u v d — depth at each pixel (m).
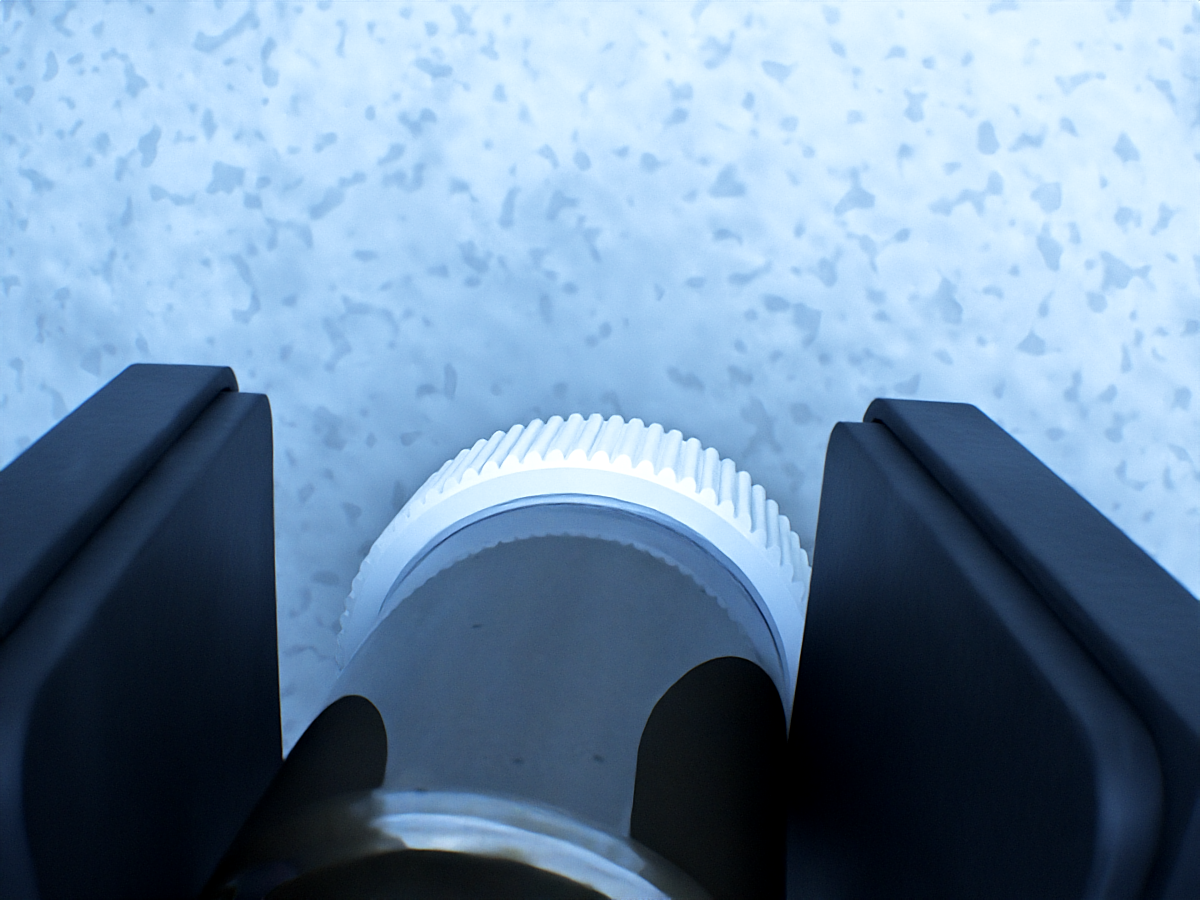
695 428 0.083
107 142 0.083
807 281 0.080
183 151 0.082
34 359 0.087
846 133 0.077
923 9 0.074
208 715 0.053
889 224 0.078
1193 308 0.077
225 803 0.056
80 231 0.085
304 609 0.090
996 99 0.075
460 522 0.075
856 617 0.060
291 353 0.085
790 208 0.079
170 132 0.082
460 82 0.079
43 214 0.085
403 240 0.082
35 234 0.085
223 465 0.055
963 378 0.080
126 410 0.054
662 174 0.079
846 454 0.063
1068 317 0.078
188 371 0.061
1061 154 0.076
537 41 0.078
